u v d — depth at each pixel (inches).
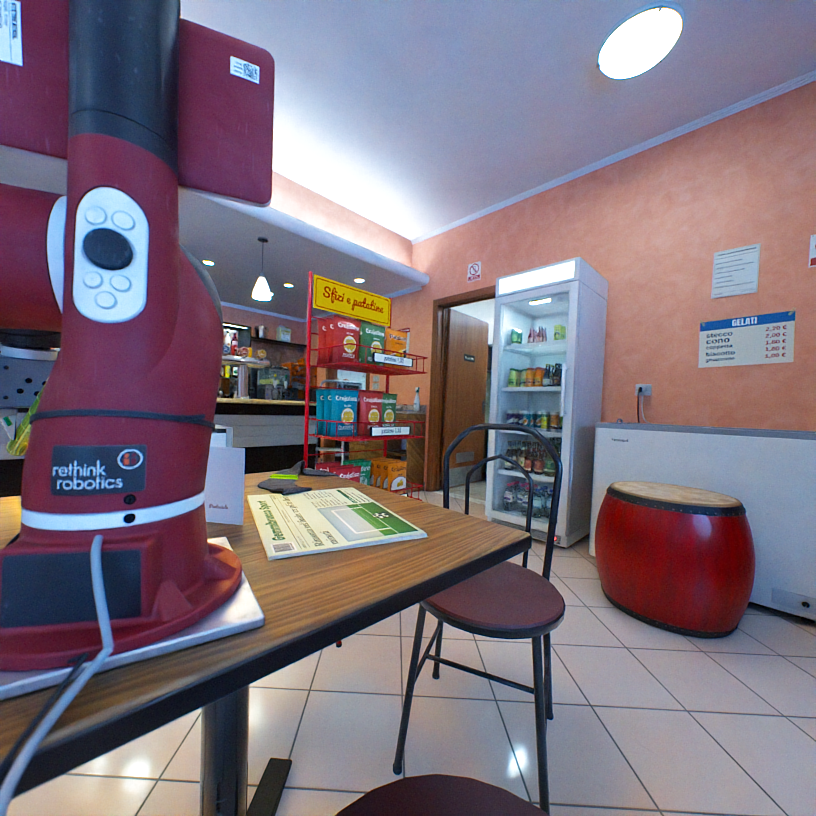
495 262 137.65
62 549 10.51
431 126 99.60
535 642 32.09
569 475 94.60
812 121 80.98
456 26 73.38
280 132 103.72
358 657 52.95
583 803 34.16
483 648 55.92
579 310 93.77
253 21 73.77
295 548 18.39
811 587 64.23
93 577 10.15
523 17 71.27
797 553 65.43
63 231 12.84
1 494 79.80
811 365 81.04
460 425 170.55
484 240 141.09
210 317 14.66
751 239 87.93
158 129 12.39
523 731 41.63
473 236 144.69
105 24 11.33
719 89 85.39
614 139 102.00
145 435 11.64
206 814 23.12
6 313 13.41
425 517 25.07
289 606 13.47
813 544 64.07
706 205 93.90
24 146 12.48
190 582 12.90
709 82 83.70
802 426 81.99
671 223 99.12
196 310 13.98
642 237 103.91
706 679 50.93
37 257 12.61
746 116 88.58
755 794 35.51
